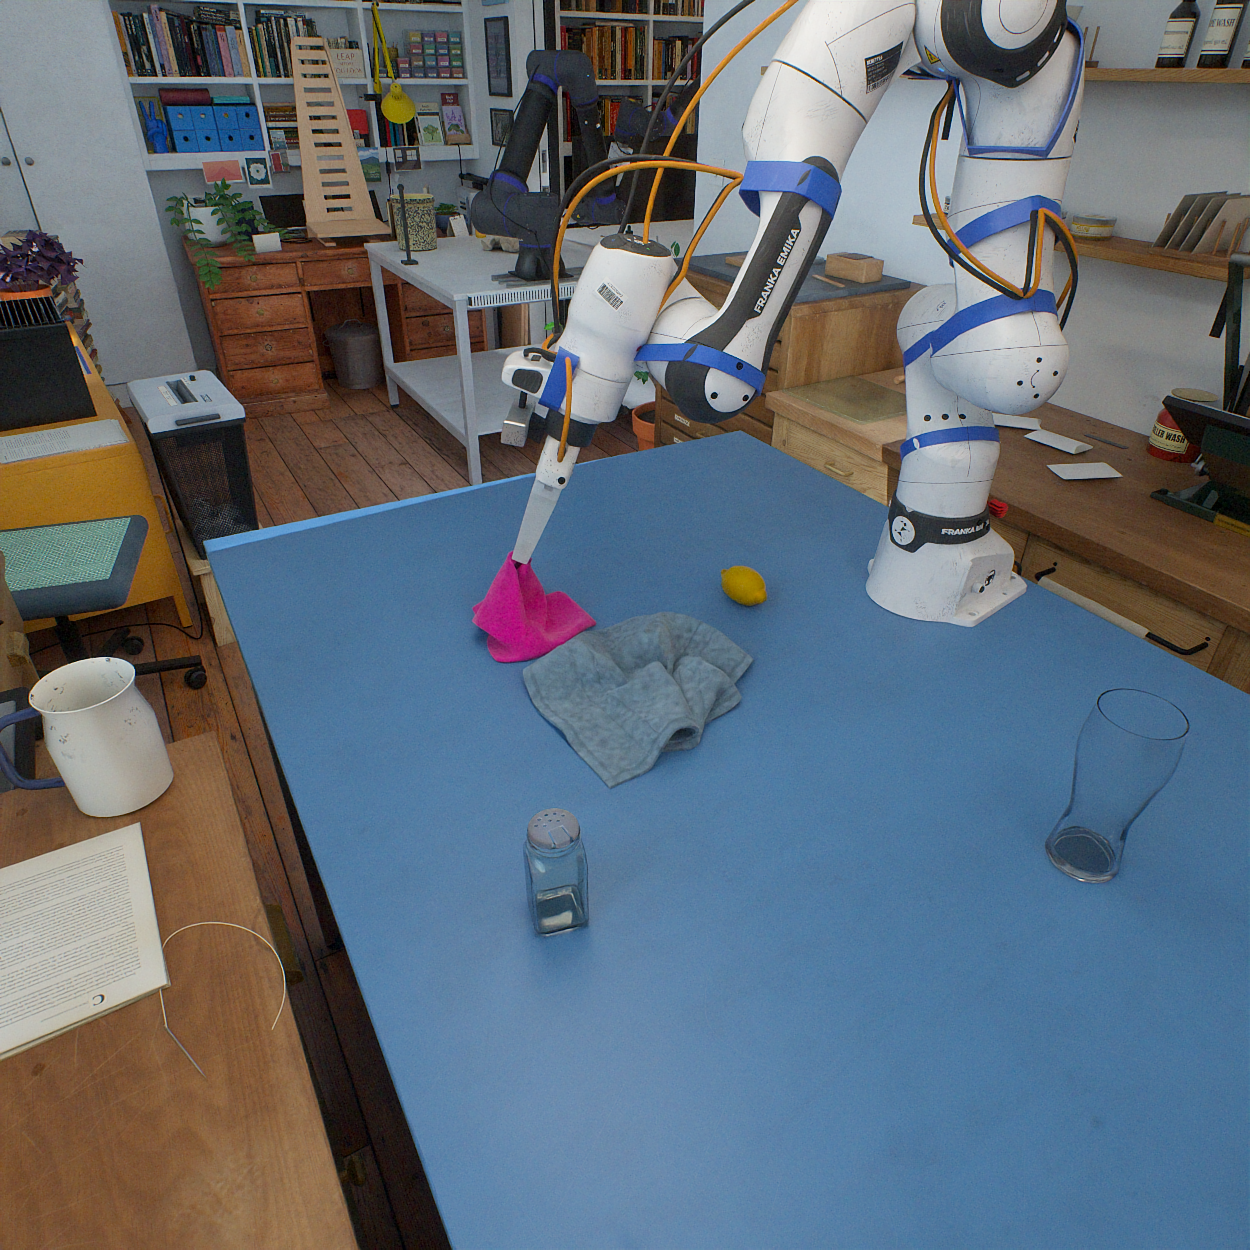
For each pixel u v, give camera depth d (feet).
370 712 3.110
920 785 2.822
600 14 15.763
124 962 2.256
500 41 13.892
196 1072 2.028
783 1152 1.860
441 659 3.393
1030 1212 1.767
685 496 4.716
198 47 13.159
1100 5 6.122
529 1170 1.824
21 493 7.591
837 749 2.968
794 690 3.248
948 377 3.170
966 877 2.501
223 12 13.116
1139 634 4.883
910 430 3.446
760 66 9.138
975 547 3.572
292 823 5.065
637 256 2.720
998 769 2.891
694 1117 1.920
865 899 2.431
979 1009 2.149
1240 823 2.694
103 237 13.404
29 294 10.716
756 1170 1.829
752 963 2.253
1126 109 6.156
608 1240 1.716
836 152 2.647
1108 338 6.704
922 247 7.974
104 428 8.154
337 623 3.604
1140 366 6.550
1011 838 2.631
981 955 2.281
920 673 3.349
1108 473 5.869
